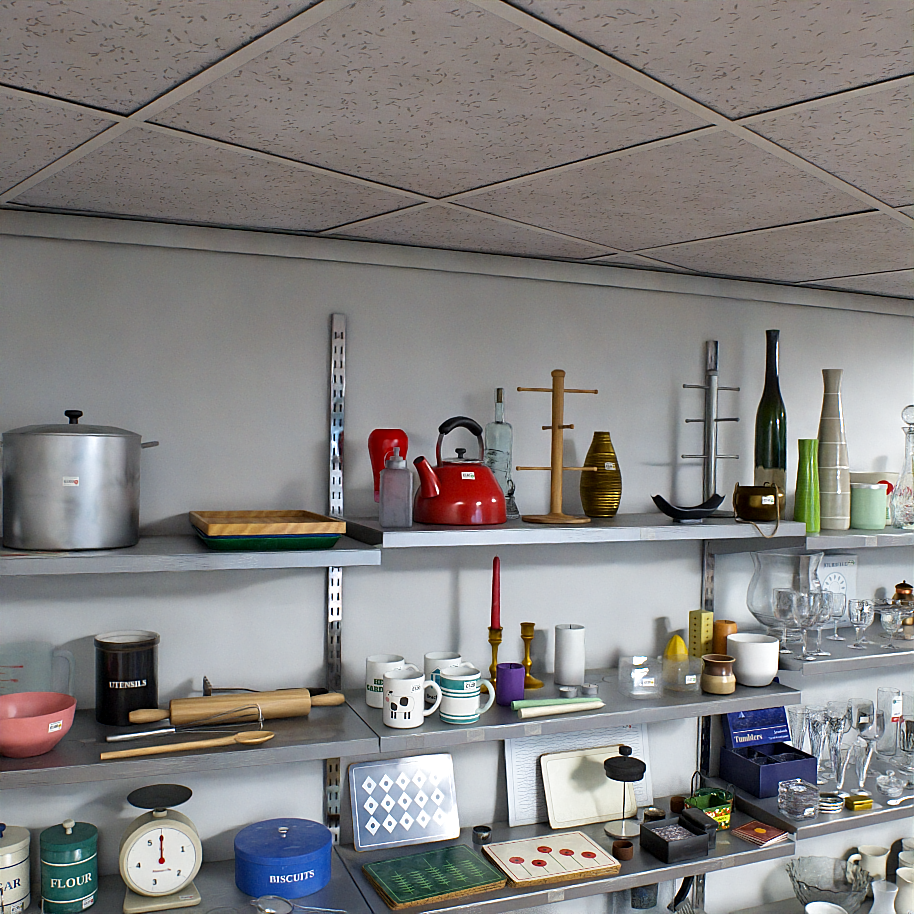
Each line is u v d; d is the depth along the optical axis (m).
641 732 2.294
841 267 2.222
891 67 1.065
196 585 1.913
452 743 1.738
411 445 2.083
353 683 2.040
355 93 1.178
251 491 1.953
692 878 2.274
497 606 2.023
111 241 1.831
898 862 2.656
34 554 1.492
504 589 2.172
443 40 1.024
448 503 1.836
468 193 1.645
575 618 2.242
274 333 1.966
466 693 1.771
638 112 1.238
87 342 1.829
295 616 1.990
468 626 2.139
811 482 2.159
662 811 2.171
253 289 1.949
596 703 1.892
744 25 0.967
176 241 1.878
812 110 1.210
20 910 1.666
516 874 1.856
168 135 1.355
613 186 1.580
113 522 1.594
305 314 1.990
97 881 1.729
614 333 2.272
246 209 1.771
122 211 1.800
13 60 1.080
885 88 1.121
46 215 1.786
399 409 2.071
